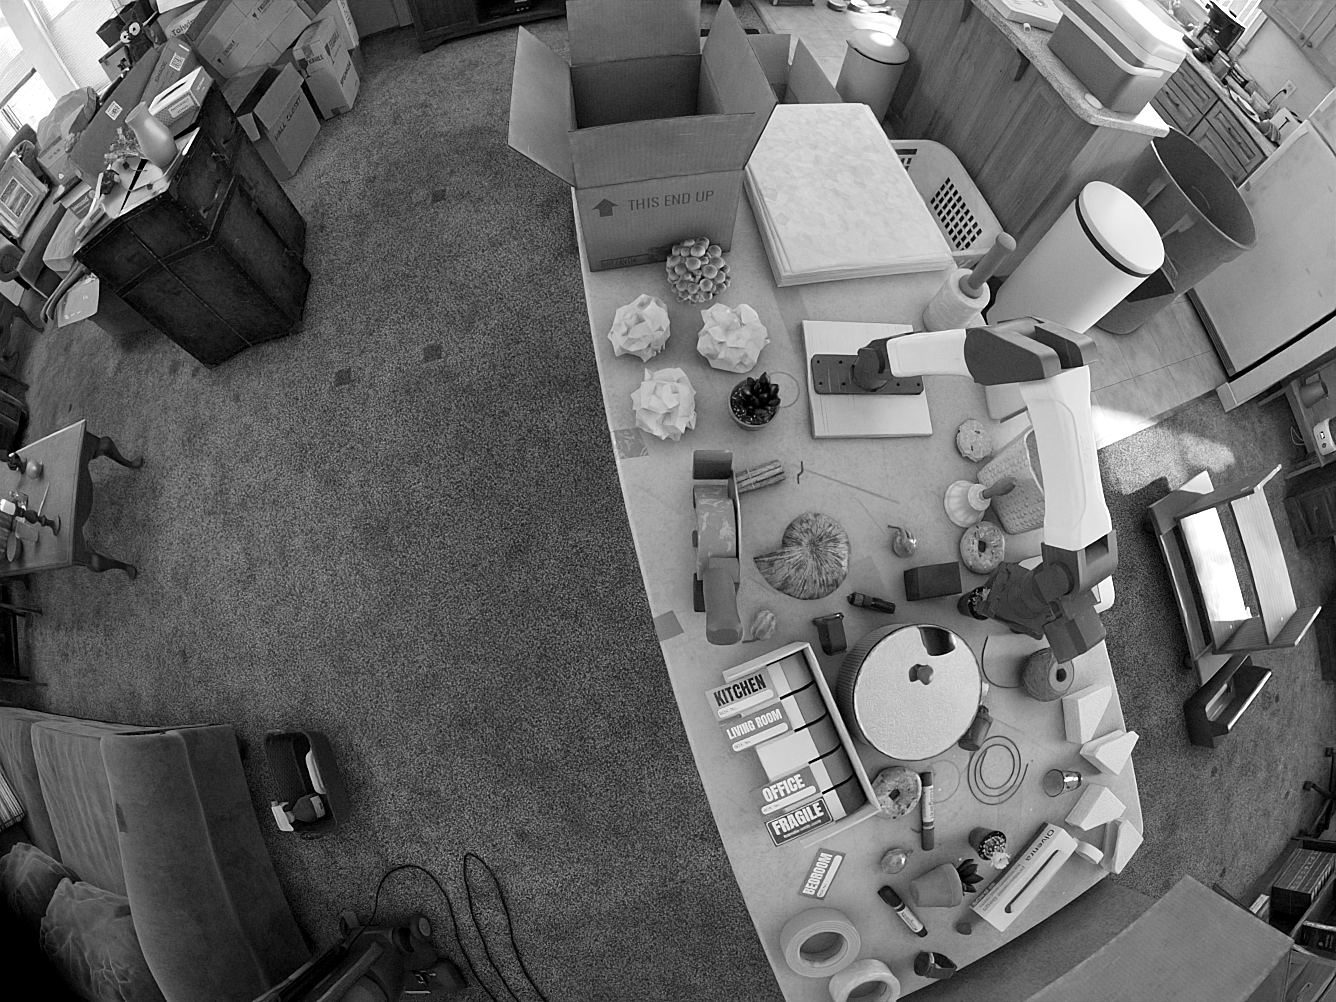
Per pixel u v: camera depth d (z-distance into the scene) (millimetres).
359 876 916
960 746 681
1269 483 1947
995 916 548
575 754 1229
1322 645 1597
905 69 2097
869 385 885
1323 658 1576
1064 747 723
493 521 1441
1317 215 1383
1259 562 1275
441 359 1601
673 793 1228
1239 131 1745
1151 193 1470
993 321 1898
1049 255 1536
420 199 1835
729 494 783
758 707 654
